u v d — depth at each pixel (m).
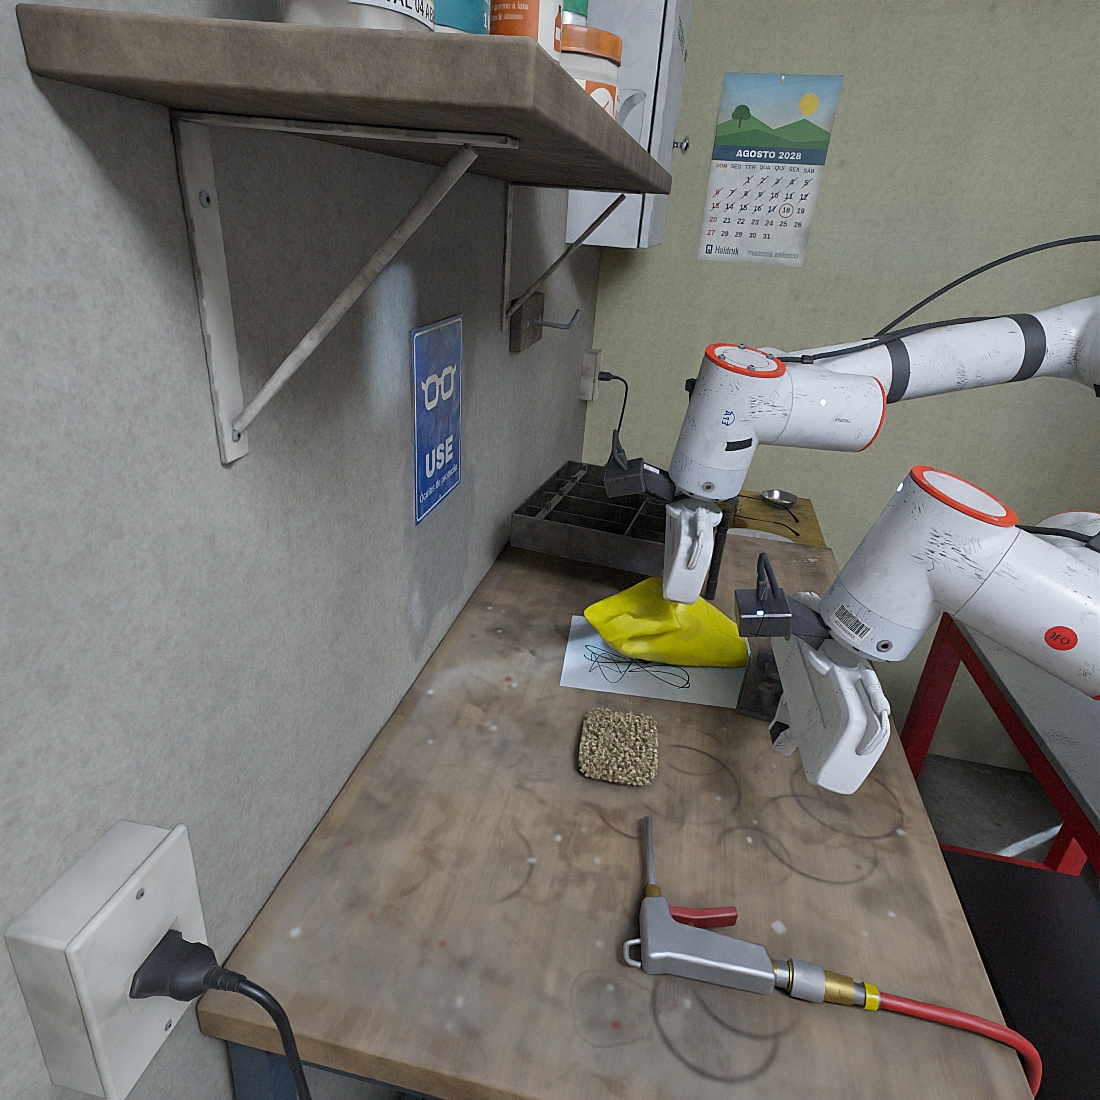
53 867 0.358
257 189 0.431
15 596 0.313
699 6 1.529
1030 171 1.529
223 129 0.397
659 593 0.842
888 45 1.493
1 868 0.330
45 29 0.279
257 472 0.471
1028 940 1.211
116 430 0.352
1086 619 0.494
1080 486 1.753
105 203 0.329
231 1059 0.531
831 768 0.567
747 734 0.792
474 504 0.987
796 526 1.688
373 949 0.538
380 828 0.639
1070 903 1.286
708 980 0.529
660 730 0.787
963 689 2.024
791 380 0.707
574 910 0.578
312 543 0.557
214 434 0.424
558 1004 0.511
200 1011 0.496
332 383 0.551
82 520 0.341
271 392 0.417
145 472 0.375
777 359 0.720
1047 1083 1.015
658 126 1.215
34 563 0.320
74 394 0.326
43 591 0.326
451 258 0.761
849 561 0.596
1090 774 0.911
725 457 0.723
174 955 0.379
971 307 1.647
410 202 0.642
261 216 0.438
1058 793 0.926
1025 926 1.235
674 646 0.860
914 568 0.543
